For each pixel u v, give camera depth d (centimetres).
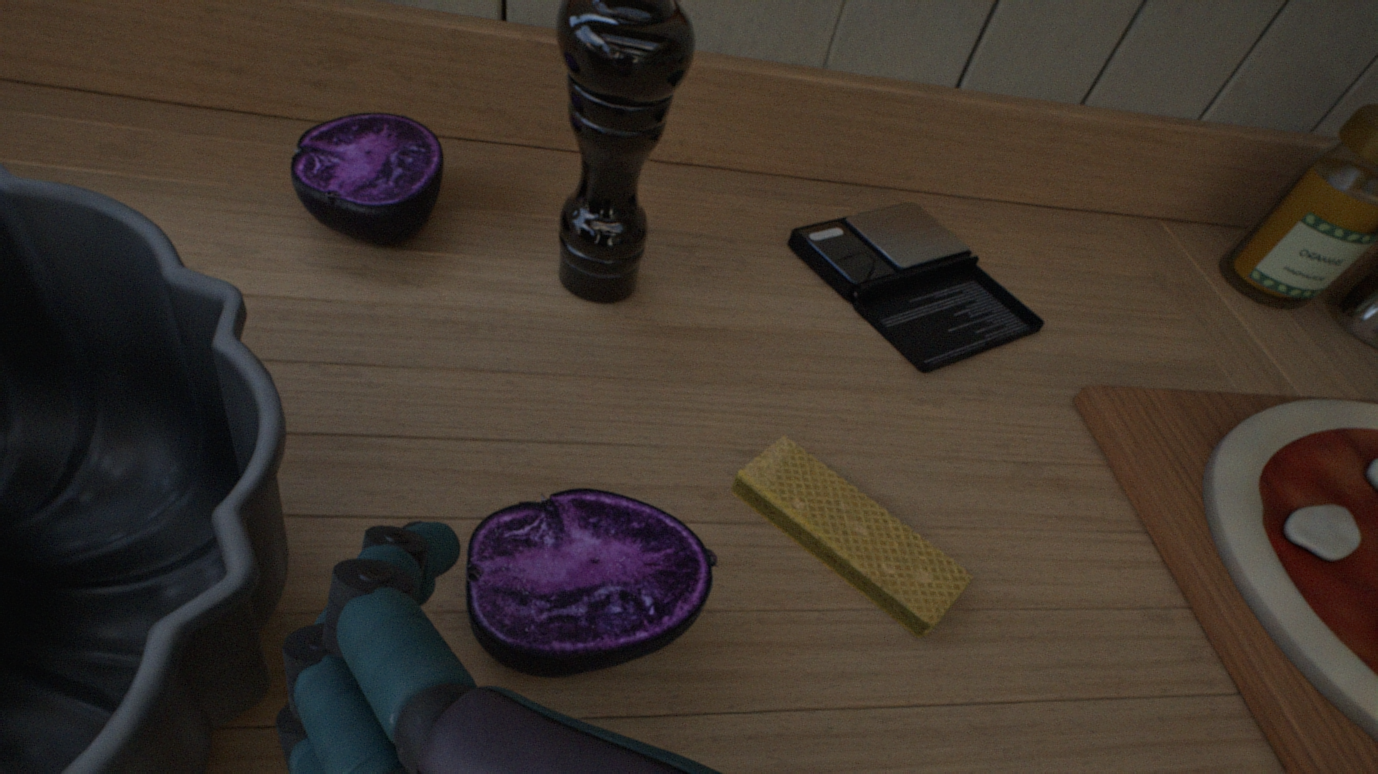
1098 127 49.0
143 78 41.1
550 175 45.1
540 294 38.8
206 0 38.5
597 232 35.8
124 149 39.5
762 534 32.6
